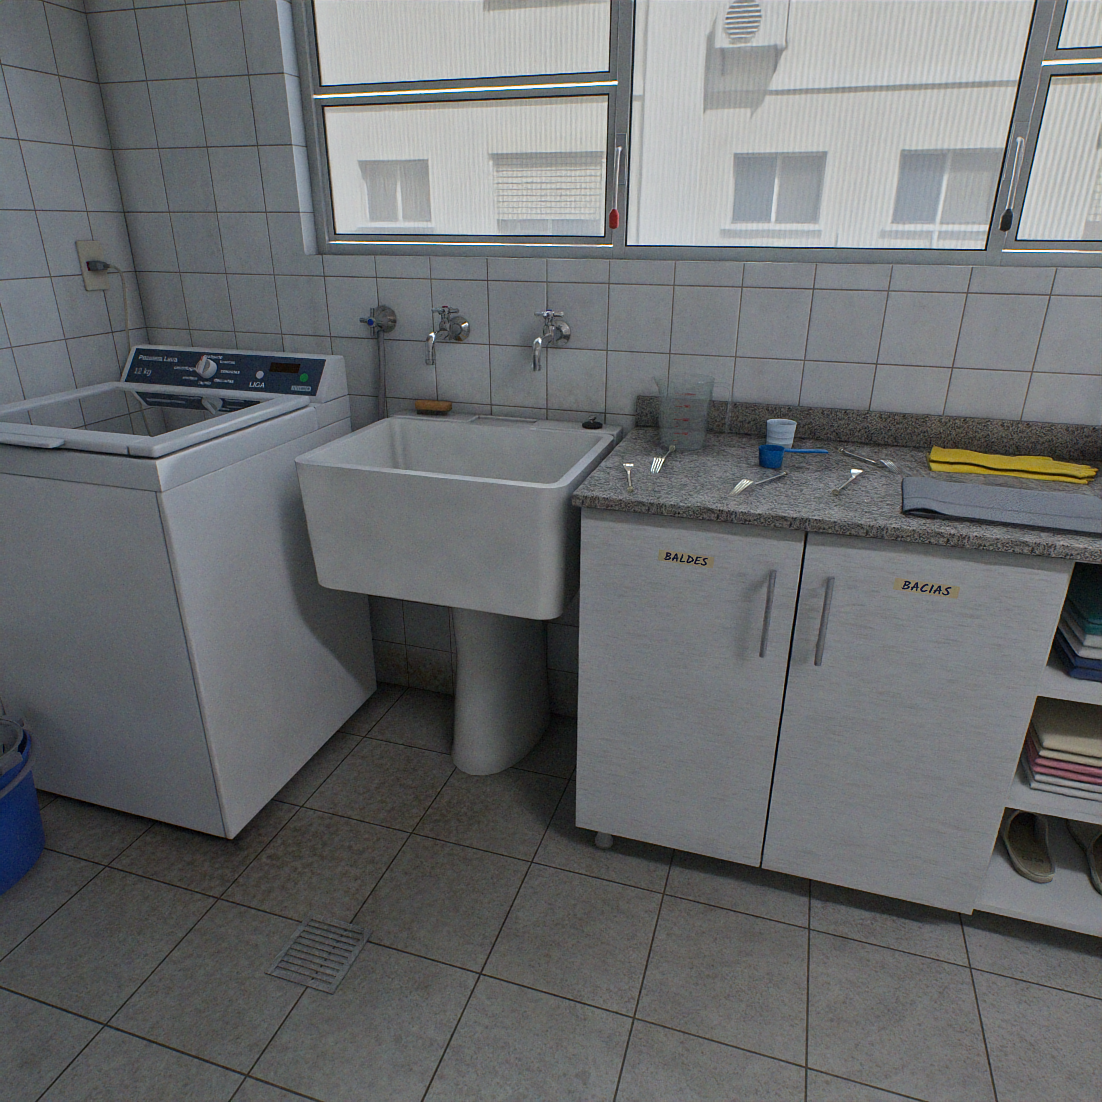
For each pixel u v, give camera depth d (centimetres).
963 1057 135.4
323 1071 132.6
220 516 160.7
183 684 162.7
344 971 150.1
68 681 173.6
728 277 171.7
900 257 165.6
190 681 161.7
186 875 172.4
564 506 150.2
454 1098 128.6
